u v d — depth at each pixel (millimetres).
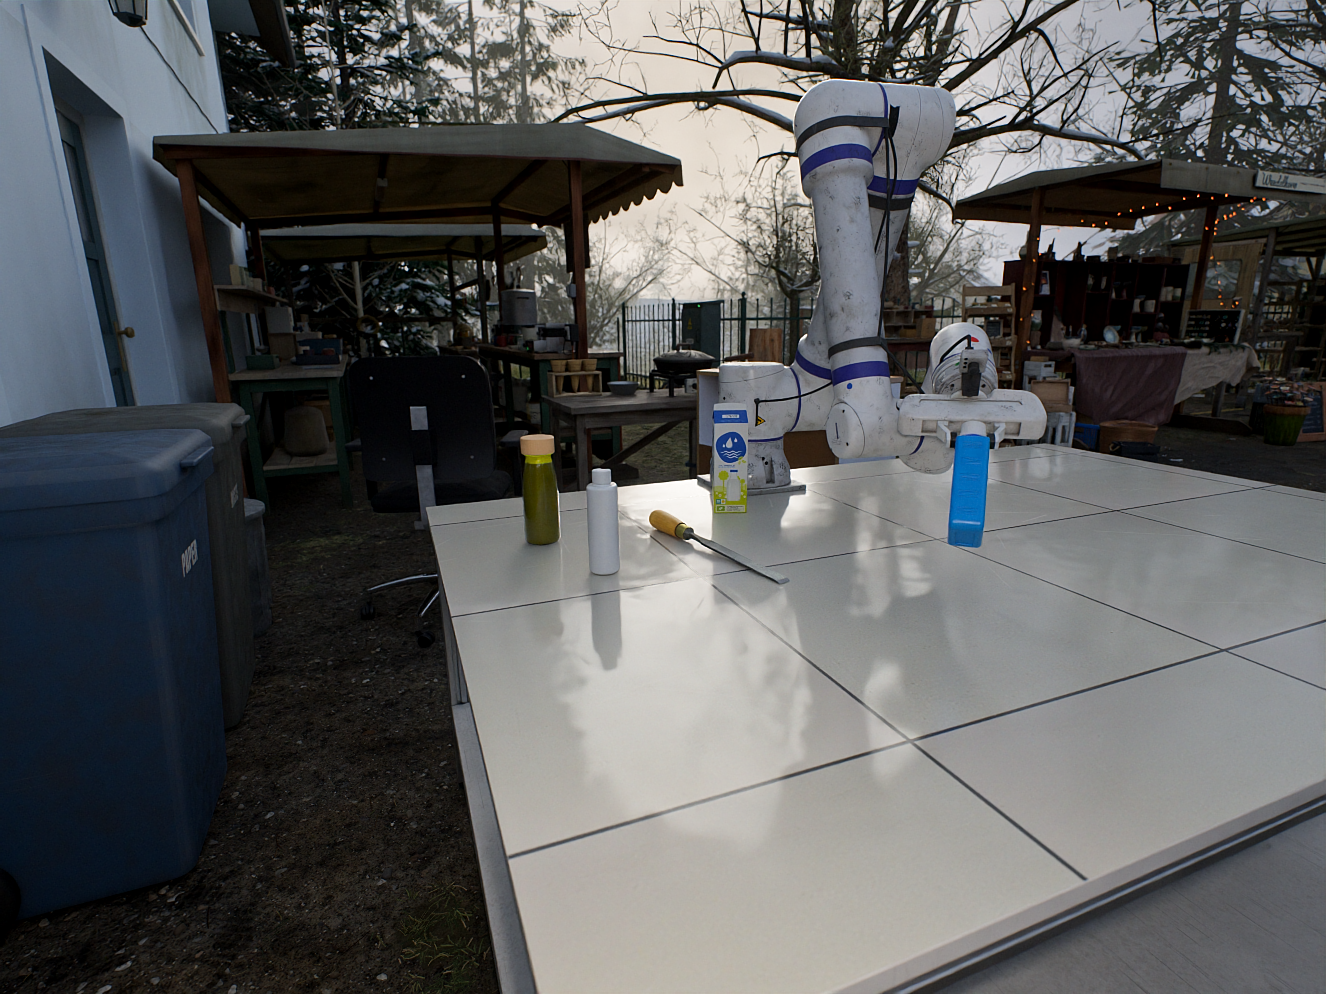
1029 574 1085
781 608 968
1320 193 5414
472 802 1279
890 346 7790
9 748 1204
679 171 4473
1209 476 1728
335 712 2002
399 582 2641
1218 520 1357
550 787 601
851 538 1274
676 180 4531
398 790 1664
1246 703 718
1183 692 740
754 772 618
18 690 1185
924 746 652
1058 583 1047
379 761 1775
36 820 1251
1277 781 597
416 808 1601
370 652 2367
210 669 1560
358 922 1297
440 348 10036
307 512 4152
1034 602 978
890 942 448
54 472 1125
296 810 1599
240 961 1221
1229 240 8151
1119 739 659
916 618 931
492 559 1184
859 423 1148
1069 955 958
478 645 868
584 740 668
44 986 1179
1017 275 5896
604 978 425
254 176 4281
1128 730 673
